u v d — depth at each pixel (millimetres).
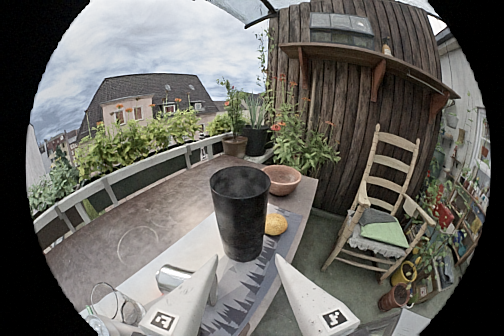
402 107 662
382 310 289
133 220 303
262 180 254
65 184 141
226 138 951
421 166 662
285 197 498
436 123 454
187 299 57
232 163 755
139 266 183
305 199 487
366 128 913
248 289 199
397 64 424
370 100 815
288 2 697
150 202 398
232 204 179
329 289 642
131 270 163
